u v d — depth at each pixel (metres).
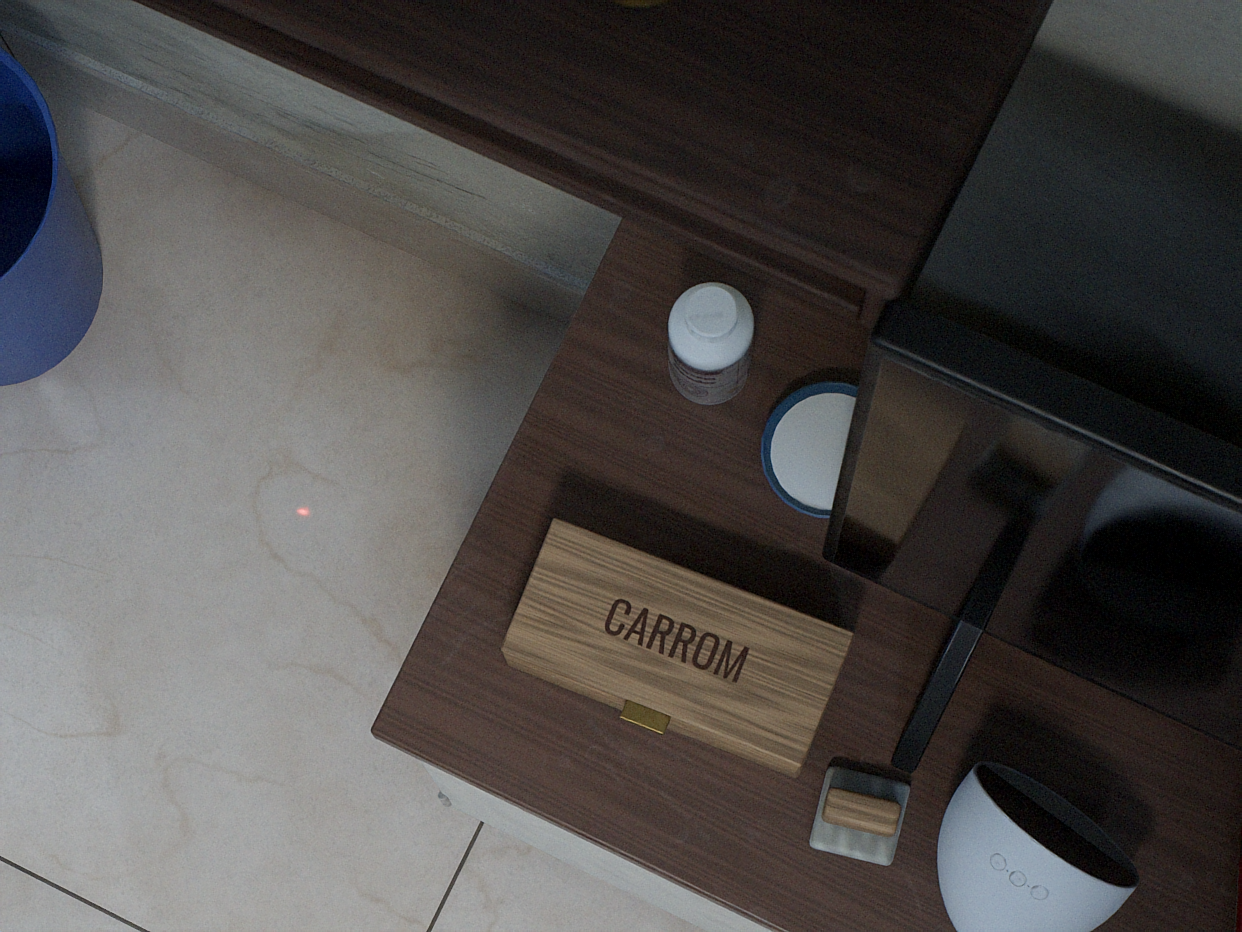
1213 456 1.154
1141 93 1.334
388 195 2.110
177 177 2.243
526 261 2.090
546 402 1.692
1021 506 1.301
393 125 1.946
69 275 2.114
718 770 1.654
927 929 1.628
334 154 2.083
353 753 2.173
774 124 1.038
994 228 1.590
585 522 1.681
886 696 1.646
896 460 1.328
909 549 1.479
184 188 2.241
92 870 2.191
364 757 2.172
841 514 1.481
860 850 1.626
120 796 2.195
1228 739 1.541
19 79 2.011
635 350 1.688
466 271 2.178
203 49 1.990
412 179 2.048
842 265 1.031
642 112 1.045
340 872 2.165
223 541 2.205
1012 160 1.485
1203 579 1.272
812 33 1.039
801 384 1.672
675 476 1.677
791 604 1.659
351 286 2.214
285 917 2.167
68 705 2.208
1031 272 1.628
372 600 2.184
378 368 2.204
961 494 1.331
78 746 2.204
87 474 2.226
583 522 1.681
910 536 1.452
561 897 2.140
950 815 1.568
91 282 2.190
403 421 2.196
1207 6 1.221
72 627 2.215
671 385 1.683
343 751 2.175
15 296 2.038
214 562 2.205
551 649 1.622
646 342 1.688
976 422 1.211
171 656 2.201
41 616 2.219
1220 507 1.162
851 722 1.647
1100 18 1.281
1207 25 1.238
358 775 2.171
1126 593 1.357
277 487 2.204
